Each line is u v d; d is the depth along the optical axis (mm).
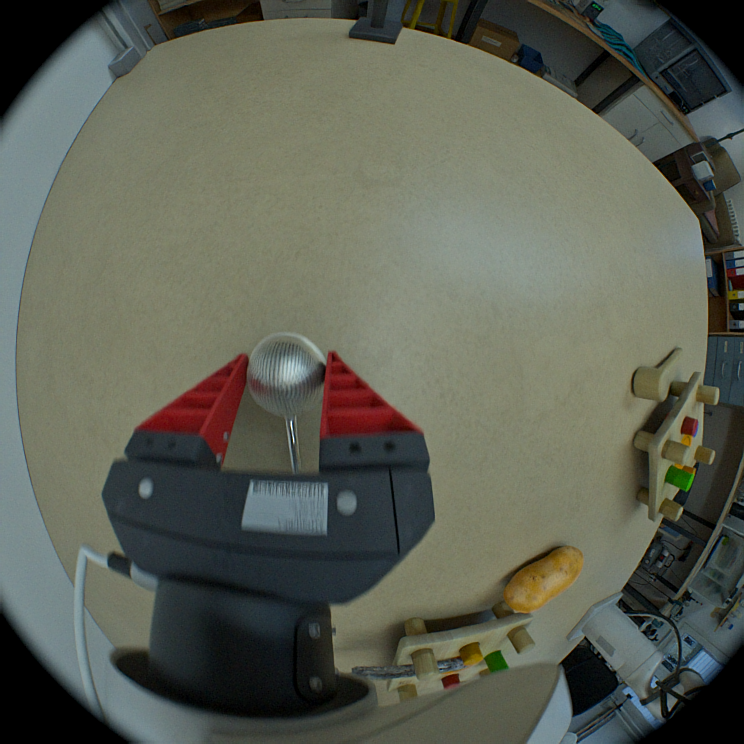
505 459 227
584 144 216
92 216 152
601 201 223
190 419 99
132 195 160
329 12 606
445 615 241
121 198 158
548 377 226
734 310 913
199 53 140
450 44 183
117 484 57
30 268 135
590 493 251
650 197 238
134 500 55
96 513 176
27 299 139
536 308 219
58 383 160
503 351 218
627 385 245
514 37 729
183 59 137
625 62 399
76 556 168
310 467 205
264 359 124
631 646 168
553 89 205
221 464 102
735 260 834
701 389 205
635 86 527
